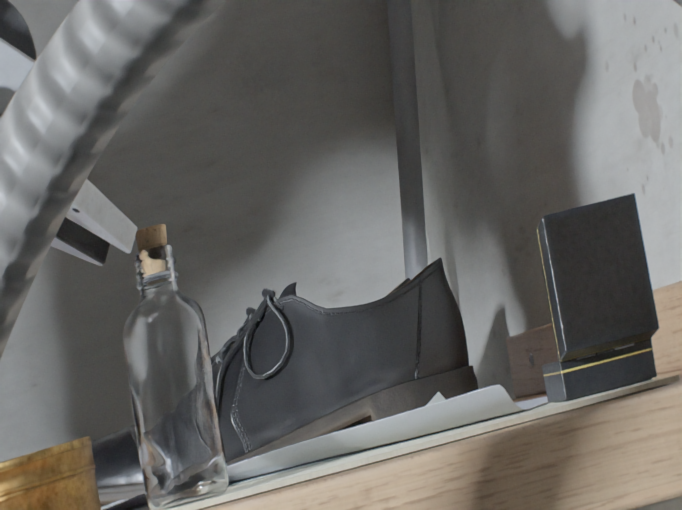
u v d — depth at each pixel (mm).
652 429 790
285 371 1175
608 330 846
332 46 1814
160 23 567
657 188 1081
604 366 865
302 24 1811
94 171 1771
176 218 1779
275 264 1790
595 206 855
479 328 1633
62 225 805
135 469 1149
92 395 1755
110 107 566
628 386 863
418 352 1197
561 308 847
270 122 1799
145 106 1783
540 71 1305
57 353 1753
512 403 864
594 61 1171
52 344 1753
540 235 865
